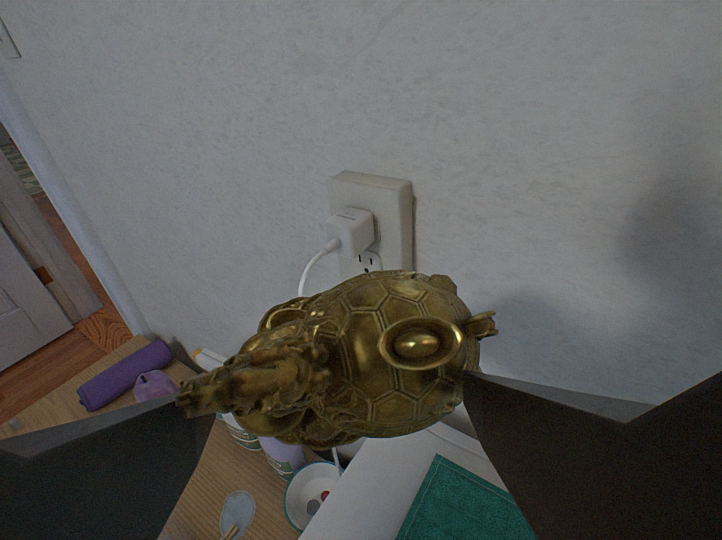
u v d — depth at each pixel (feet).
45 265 5.677
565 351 0.989
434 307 0.355
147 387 2.362
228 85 1.199
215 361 2.005
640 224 0.737
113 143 1.894
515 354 1.094
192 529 2.006
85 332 6.007
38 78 2.007
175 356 3.447
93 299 6.395
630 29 0.602
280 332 0.366
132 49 1.393
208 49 1.168
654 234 0.732
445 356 0.298
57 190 2.629
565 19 0.642
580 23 0.633
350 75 0.932
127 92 1.568
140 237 2.368
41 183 2.770
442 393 0.344
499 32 0.706
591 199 0.764
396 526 1.067
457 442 1.238
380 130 0.964
